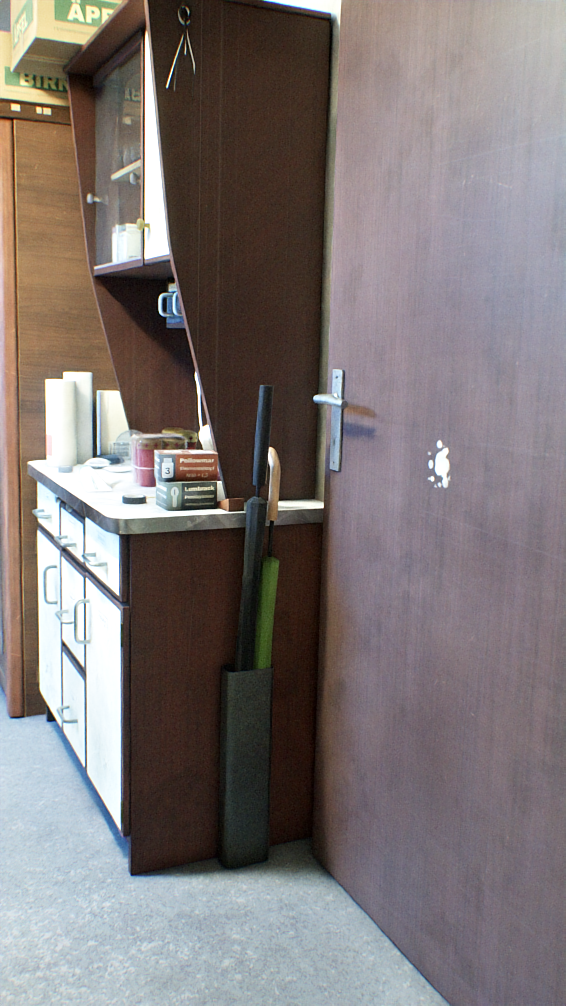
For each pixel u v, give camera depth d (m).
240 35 2.008
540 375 1.413
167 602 2.035
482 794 1.590
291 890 2.064
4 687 2.998
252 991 1.740
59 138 2.729
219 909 1.988
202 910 1.983
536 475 1.431
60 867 2.129
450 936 1.696
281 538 2.125
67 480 2.445
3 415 2.788
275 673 2.173
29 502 2.858
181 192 2.009
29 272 2.753
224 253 2.070
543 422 1.412
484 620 1.564
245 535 2.042
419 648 1.746
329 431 2.028
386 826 1.884
